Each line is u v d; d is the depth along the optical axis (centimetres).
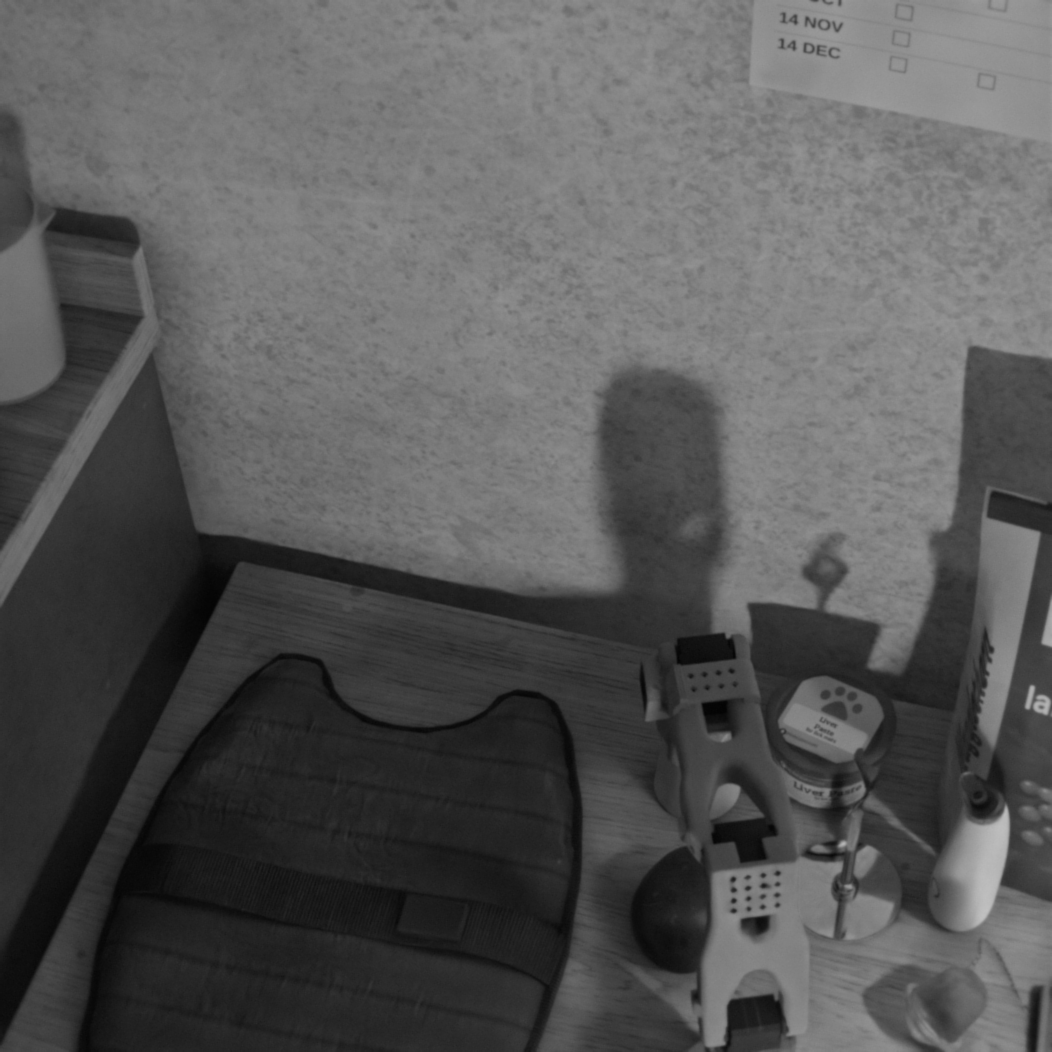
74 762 141.8
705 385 130.6
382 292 133.2
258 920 132.8
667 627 151.1
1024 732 121.0
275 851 136.1
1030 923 131.8
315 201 128.6
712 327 126.5
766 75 110.1
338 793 139.3
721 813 138.6
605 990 130.3
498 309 131.1
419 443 143.7
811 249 119.1
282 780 140.4
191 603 158.2
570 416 136.8
